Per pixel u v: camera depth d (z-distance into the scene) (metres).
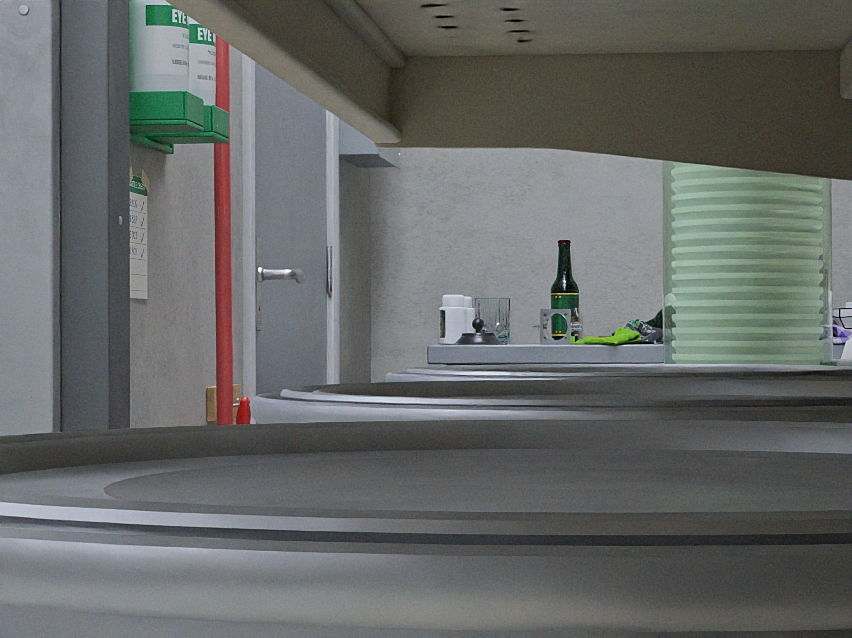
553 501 0.203
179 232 2.766
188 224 2.820
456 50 0.807
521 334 4.602
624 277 4.578
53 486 0.227
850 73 0.762
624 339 4.120
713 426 0.282
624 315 4.577
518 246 4.604
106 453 0.255
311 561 0.136
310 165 3.841
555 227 4.595
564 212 4.593
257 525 0.145
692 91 0.814
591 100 0.818
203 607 0.140
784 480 0.232
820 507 0.197
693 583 0.133
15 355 2.183
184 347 2.793
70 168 2.203
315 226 3.895
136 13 2.425
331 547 0.137
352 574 0.136
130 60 2.434
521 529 0.140
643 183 4.574
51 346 2.179
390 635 0.136
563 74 0.820
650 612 0.133
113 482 0.233
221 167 2.794
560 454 0.281
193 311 2.849
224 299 2.793
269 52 0.558
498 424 0.291
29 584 0.146
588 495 0.210
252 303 3.196
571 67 0.819
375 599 0.135
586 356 4.125
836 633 0.135
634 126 0.817
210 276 2.959
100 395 2.198
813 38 0.777
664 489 0.218
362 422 0.288
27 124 2.182
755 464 0.257
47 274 2.179
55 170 2.192
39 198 2.181
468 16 0.720
